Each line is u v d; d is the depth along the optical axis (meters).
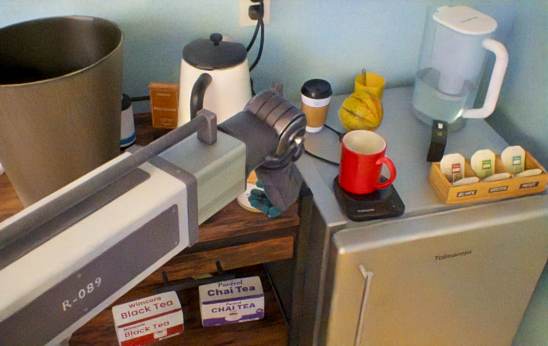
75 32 1.099
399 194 1.241
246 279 1.445
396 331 1.325
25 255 0.574
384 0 1.446
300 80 1.513
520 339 1.763
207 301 1.391
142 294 1.501
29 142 0.977
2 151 1.002
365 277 1.136
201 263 1.141
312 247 1.275
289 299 1.525
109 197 0.638
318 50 1.477
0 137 0.975
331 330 1.261
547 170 1.546
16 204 1.152
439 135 1.304
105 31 1.086
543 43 1.493
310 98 1.329
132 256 0.641
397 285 1.229
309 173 1.283
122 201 0.639
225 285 1.429
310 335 1.392
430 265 1.219
